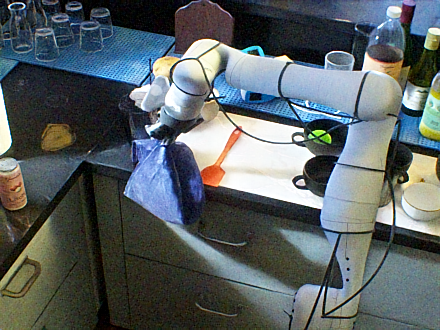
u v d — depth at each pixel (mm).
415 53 2070
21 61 2103
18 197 1631
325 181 1756
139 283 2142
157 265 2056
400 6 2126
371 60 1842
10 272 1662
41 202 1687
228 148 1840
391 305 1880
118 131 1889
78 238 2008
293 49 2185
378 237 1683
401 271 1782
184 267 2025
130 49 2161
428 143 1888
